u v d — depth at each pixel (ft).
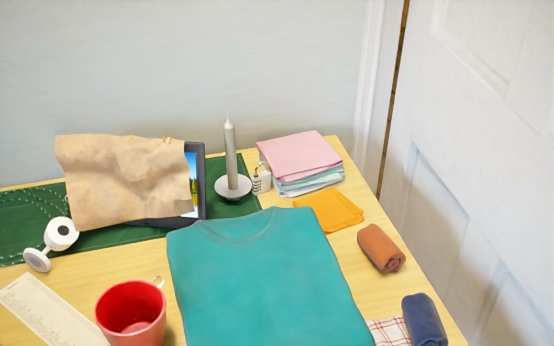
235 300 2.837
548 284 2.806
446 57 3.485
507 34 2.918
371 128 4.470
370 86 4.198
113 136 3.332
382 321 2.824
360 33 3.969
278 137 4.369
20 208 3.712
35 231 3.534
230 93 4.009
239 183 3.757
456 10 3.381
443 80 3.567
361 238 3.251
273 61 3.934
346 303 2.788
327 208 3.650
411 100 4.085
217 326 2.711
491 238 3.279
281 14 3.725
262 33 3.777
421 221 4.353
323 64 4.054
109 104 3.820
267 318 2.760
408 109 4.160
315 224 3.249
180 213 3.350
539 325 3.018
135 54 3.641
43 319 2.987
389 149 4.650
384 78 4.217
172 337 2.888
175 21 3.570
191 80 3.864
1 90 3.562
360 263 3.280
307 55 3.973
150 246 3.417
